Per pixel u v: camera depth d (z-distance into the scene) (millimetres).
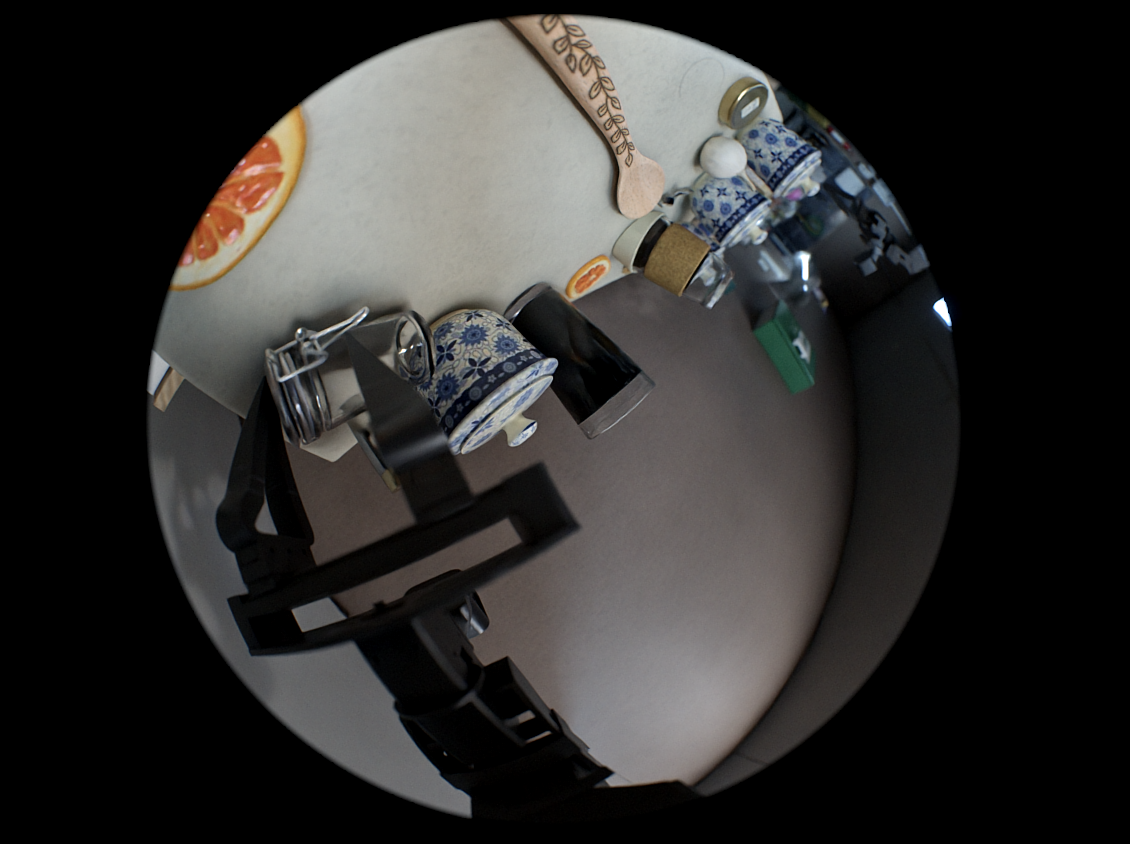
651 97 82
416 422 74
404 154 64
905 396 980
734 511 687
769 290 1300
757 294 1182
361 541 408
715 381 802
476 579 64
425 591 87
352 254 91
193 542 83
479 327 187
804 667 584
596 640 479
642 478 620
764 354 989
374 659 54
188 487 110
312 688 116
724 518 668
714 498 673
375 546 69
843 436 1233
